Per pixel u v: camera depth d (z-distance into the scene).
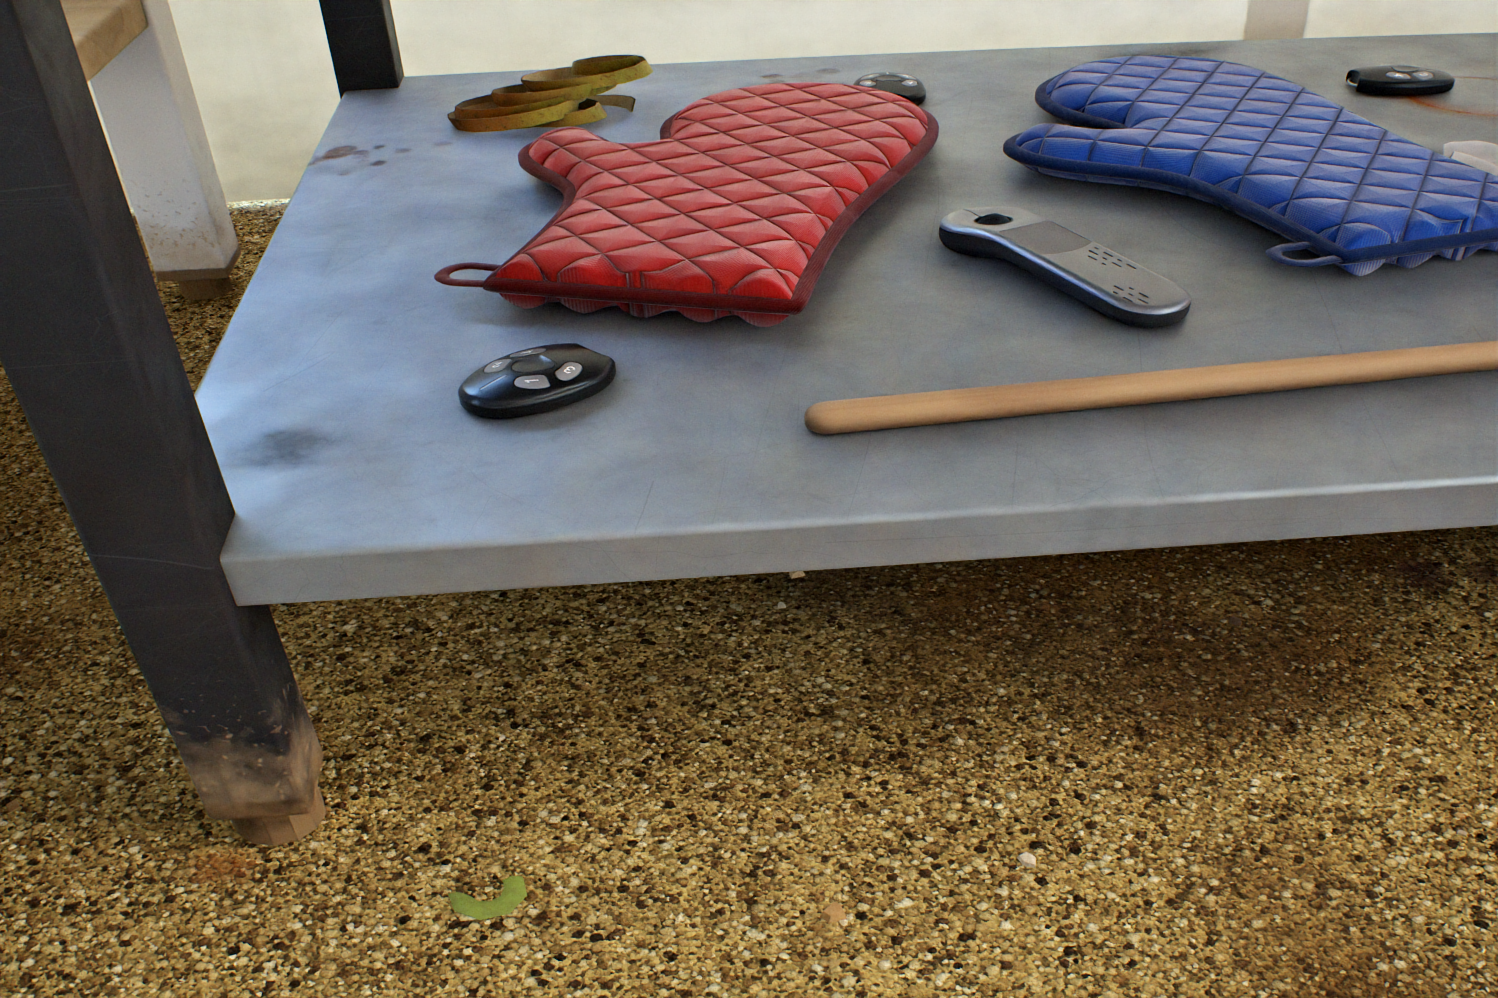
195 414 0.429
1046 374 0.528
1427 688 0.586
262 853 0.524
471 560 0.447
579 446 0.491
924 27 1.073
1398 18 1.096
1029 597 0.648
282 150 1.090
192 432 0.424
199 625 0.449
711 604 0.650
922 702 0.588
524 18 1.045
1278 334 0.551
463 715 0.588
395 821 0.537
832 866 0.512
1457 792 0.534
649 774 0.556
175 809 0.545
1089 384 0.497
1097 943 0.479
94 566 0.431
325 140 0.791
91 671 0.619
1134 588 0.652
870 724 0.577
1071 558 0.673
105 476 0.408
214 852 0.525
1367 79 0.814
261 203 1.117
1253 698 0.584
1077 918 0.488
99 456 0.404
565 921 0.494
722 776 0.554
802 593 0.655
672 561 0.453
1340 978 0.463
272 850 0.525
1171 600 0.643
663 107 0.825
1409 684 0.588
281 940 0.489
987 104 0.815
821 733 0.574
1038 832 0.524
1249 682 0.593
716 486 0.466
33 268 0.363
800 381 0.528
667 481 0.470
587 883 0.508
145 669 0.460
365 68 0.867
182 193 0.900
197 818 0.540
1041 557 0.675
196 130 0.897
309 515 0.458
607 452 0.487
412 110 0.835
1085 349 0.544
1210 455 0.475
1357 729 0.566
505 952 0.482
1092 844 0.518
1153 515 0.457
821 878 0.508
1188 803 0.534
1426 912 0.485
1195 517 0.459
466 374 0.540
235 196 1.109
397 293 0.607
